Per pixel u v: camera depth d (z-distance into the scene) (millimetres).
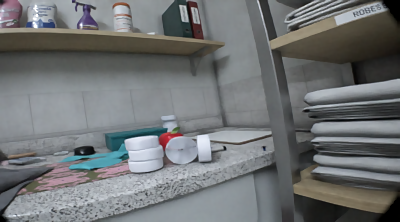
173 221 325
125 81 912
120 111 888
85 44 754
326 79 662
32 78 726
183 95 1056
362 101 299
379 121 269
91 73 842
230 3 991
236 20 977
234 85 1058
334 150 324
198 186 343
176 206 331
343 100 320
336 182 326
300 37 310
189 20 894
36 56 738
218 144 605
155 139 416
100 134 821
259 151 458
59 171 433
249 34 923
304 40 317
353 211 419
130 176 365
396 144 240
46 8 652
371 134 280
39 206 241
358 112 291
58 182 346
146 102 952
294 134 372
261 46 378
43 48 722
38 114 727
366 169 292
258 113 946
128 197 283
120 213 275
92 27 742
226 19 1036
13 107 685
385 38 317
